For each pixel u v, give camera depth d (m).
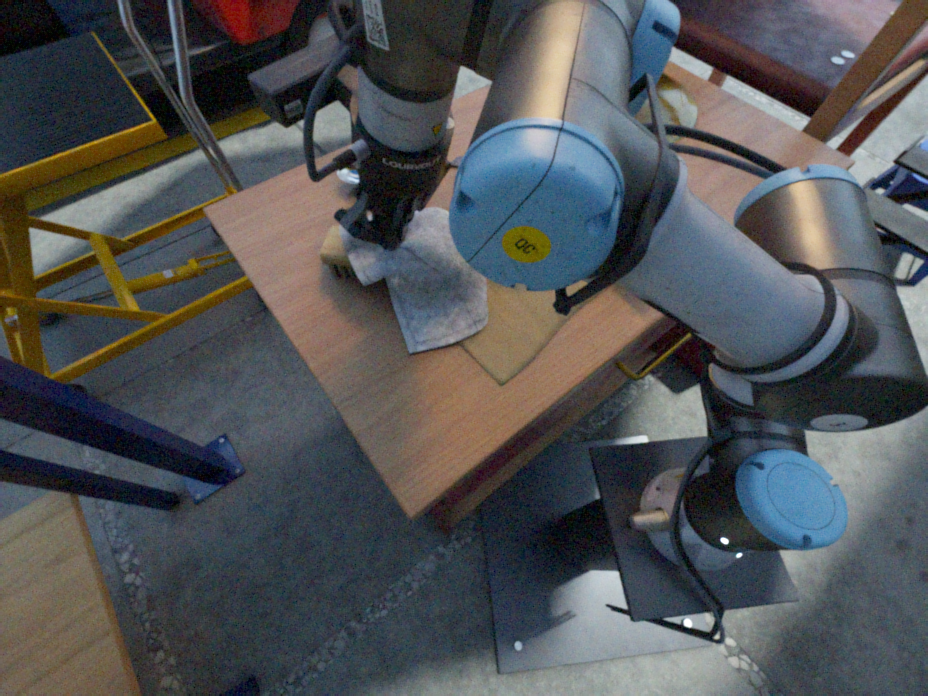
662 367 1.270
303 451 1.122
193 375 1.226
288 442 1.133
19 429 1.138
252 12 1.500
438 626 0.934
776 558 0.521
